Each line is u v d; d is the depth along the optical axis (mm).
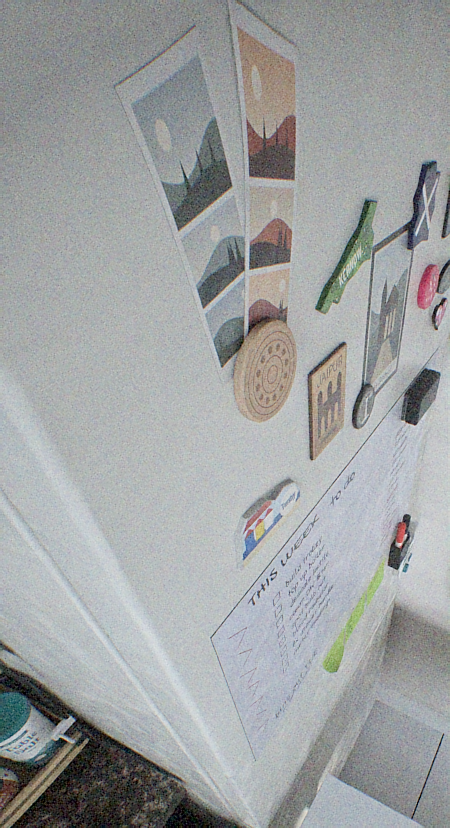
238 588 400
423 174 415
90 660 448
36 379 181
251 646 472
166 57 194
